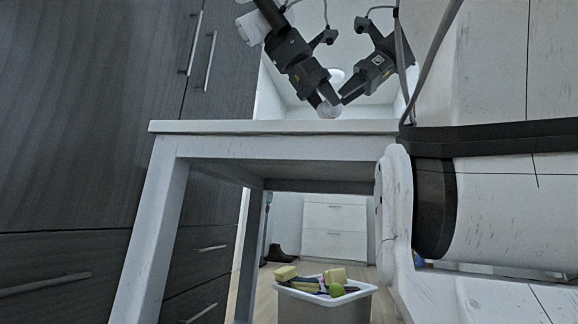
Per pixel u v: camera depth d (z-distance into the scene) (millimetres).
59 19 453
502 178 203
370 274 2717
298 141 408
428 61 202
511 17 213
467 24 218
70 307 482
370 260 3338
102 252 537
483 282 203
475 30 217
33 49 417
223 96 1025
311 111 4102
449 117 225
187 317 831
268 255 3174
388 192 244
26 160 410
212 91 942
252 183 800
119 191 571
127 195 591
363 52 2772
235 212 1161
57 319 463
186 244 812
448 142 215
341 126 391
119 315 381
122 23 571
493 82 215
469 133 208
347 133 394
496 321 183
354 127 387
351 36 2546
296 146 406
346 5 2191
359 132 386
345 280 1364
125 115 581
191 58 757
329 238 3276
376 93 3621
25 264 415
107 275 550
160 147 451
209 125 434
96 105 516
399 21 321
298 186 887
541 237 198
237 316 805
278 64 566
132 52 597
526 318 183
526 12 211
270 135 420
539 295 194
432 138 224
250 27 550
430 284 209
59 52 452
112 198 555
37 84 422
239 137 429
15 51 397
